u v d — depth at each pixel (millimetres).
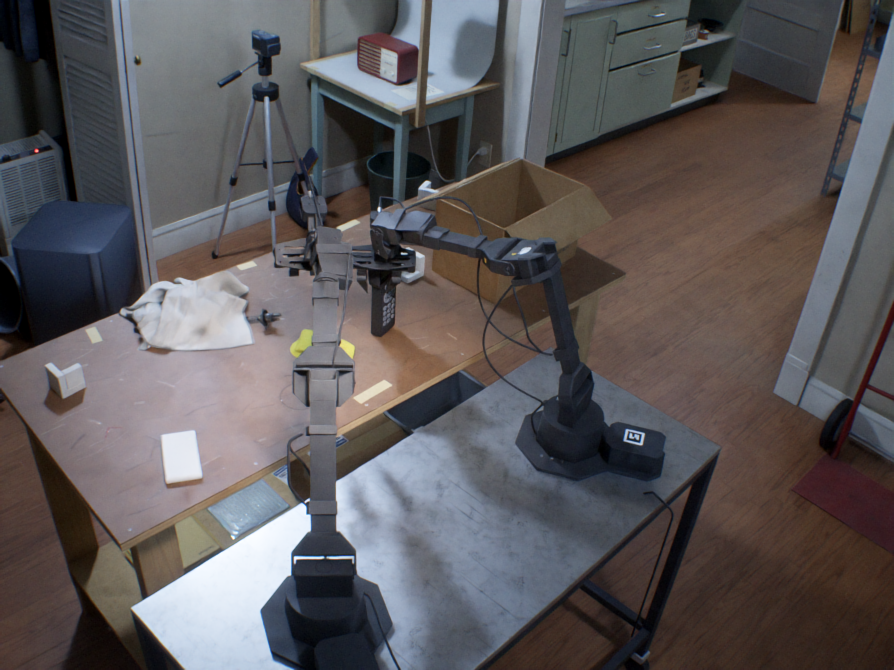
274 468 1763
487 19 3734
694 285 4004
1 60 3748
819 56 5892
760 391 3422
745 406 3343
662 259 4166
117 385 1903
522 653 2425
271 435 1816
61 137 4043
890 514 2907
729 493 2969
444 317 2183
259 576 1555
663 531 2818
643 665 2341
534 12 3581
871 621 2551
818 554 2763
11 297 3506
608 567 2689
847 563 2736
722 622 2538
